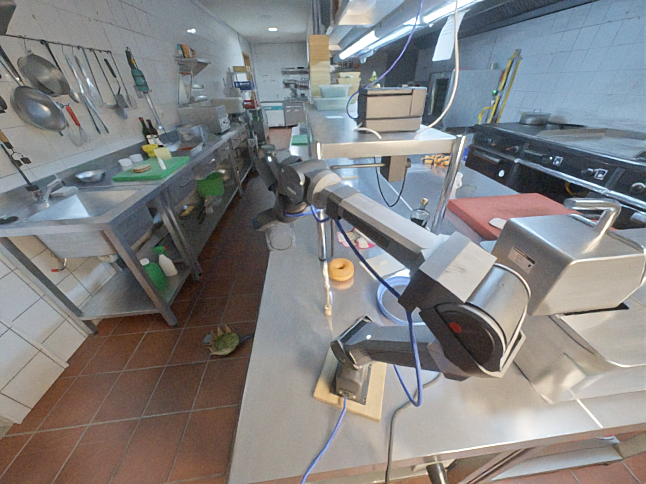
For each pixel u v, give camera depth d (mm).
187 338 1515
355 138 715
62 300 1354
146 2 2427
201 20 3798
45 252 1339
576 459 910
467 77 3558
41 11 1419
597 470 971
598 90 2463
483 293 199
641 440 855
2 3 1102
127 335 1543
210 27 4170
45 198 1260
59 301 1345
